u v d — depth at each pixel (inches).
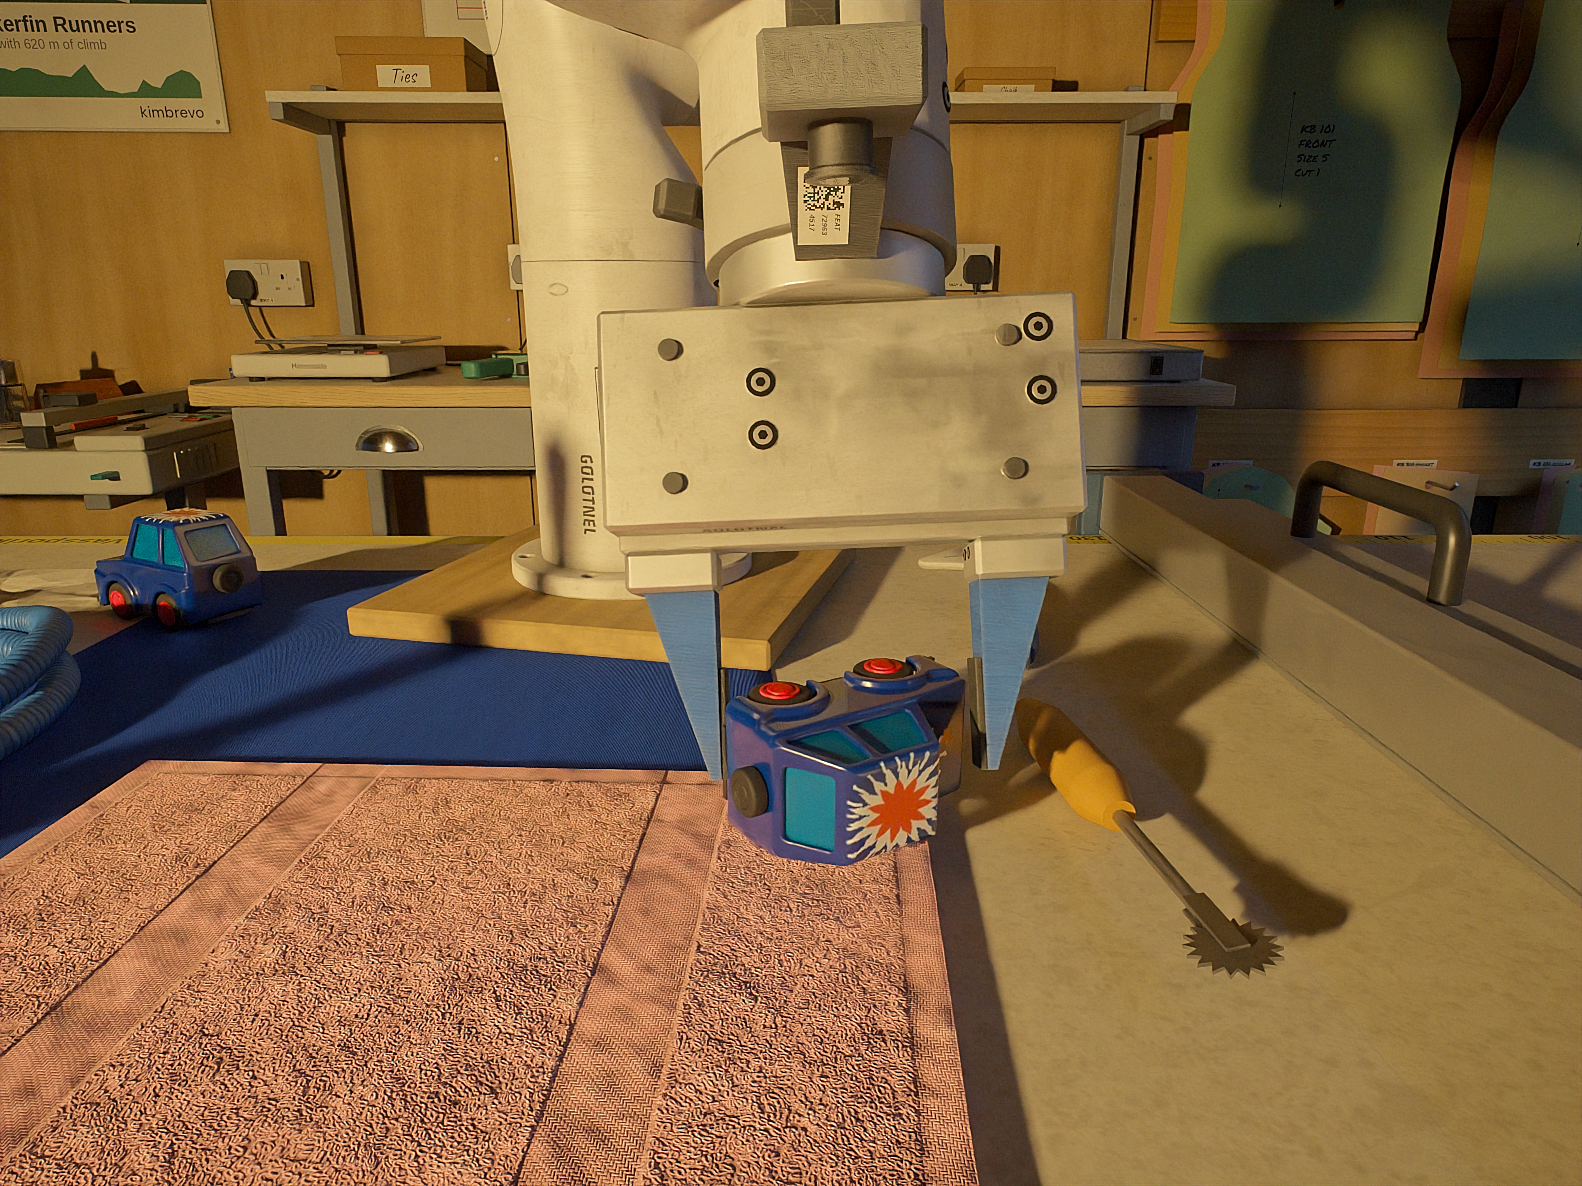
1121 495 25.48
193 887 10.86
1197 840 12.15
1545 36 72.98
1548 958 10.03
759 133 11.15
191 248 80.98
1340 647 15.41
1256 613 18.15
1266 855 11.83
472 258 81.21
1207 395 61.04
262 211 80.24
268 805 12.58
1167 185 78.16
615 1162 7.43
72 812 12.43
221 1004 9.09
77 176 79.53
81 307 82.21
